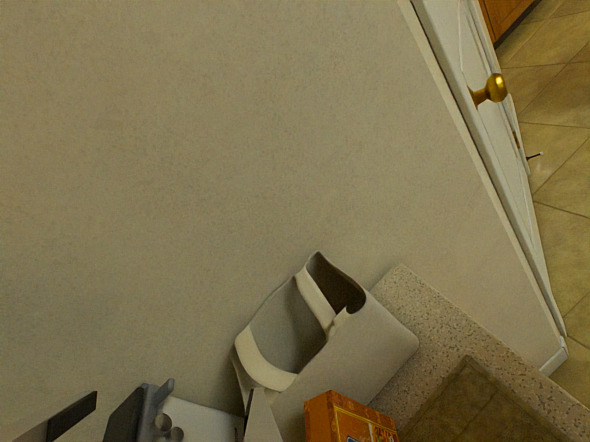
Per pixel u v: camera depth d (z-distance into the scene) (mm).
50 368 386
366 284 535
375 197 463
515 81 1963
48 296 350
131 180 331
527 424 292
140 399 358
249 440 115
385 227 496
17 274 329
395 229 506
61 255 337
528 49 2056
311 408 306
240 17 306
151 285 390
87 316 376
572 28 1894
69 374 399
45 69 270
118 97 297
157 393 364
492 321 755
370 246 501
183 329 435
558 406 288
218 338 465
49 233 324
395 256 532
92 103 292
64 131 293
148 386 377
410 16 390
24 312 347
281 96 352
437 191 505
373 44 366
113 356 412
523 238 717
